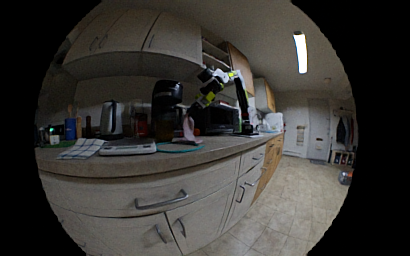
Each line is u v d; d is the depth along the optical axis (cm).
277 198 75.2
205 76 31.9
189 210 24.4
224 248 33.3
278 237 21.8
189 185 23.7
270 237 27.2
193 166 24.1
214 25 64.7
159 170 17.6
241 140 40.9
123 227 12.0
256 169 52.0
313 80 73.4
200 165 25.1
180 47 46.2
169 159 18.7
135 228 14.2
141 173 15.5
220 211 34.6
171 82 45.5
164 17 32.0
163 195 19.6
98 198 9.9
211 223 32.6
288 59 76.8
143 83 64.9
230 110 73.3
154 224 17.8
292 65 84.7
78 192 6.1
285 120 233.2
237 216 51.0
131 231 13.1
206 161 24.2
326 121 78.4
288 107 215.5
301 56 43.1
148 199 17.5
